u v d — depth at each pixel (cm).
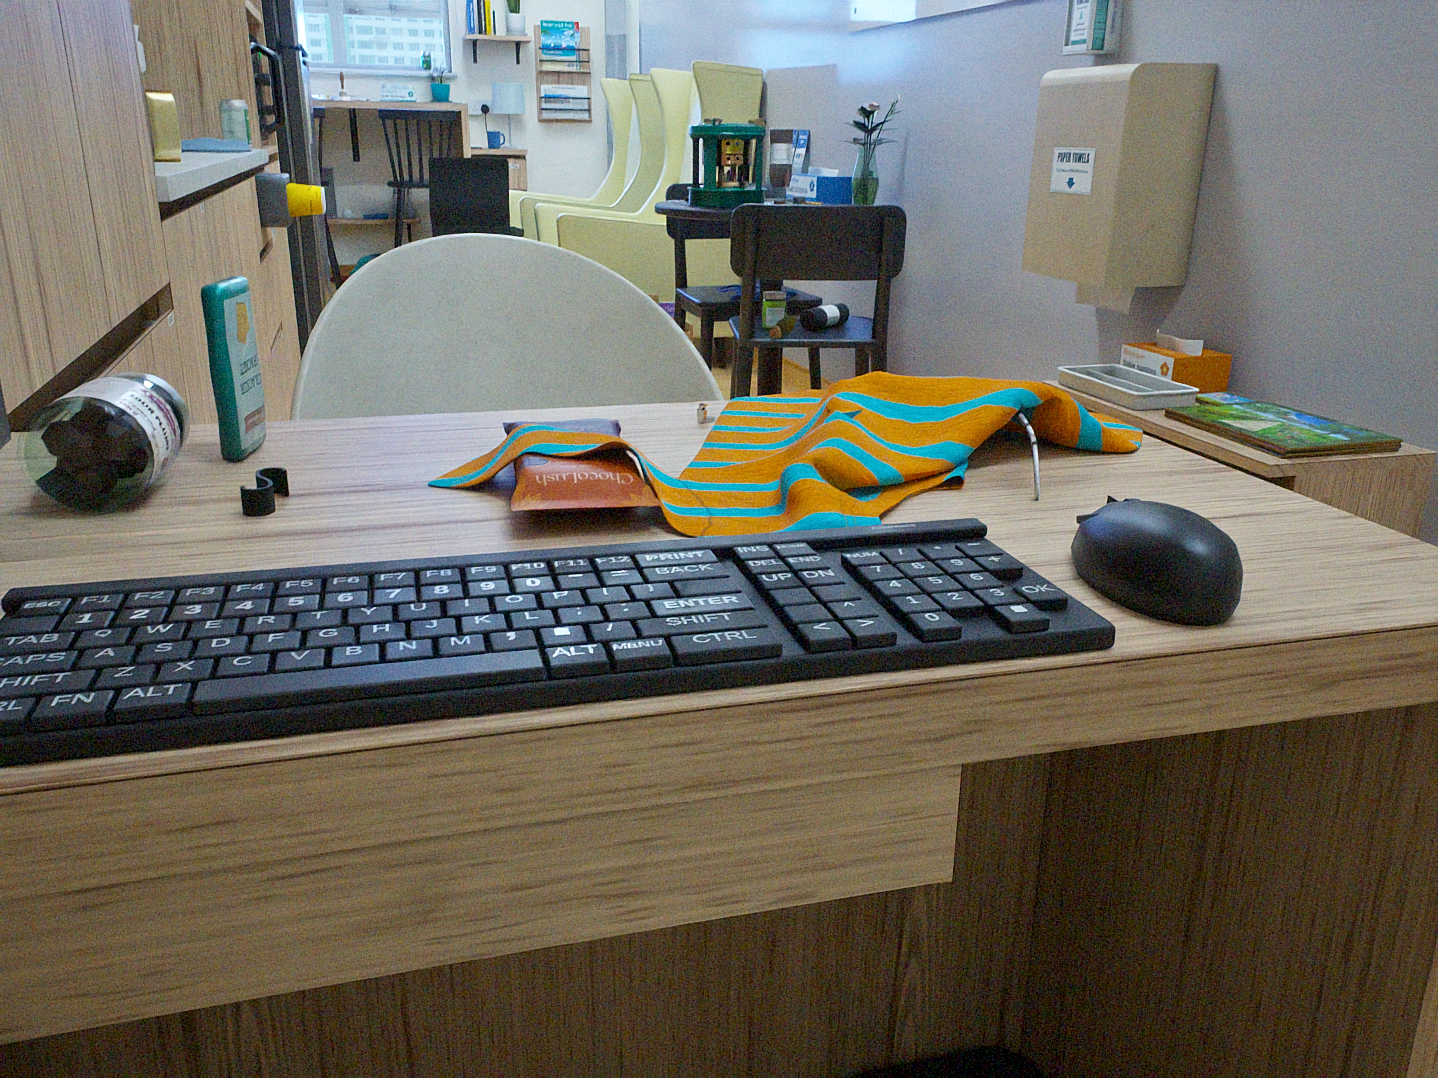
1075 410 77.2
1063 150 241.5
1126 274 231.8
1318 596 55.2
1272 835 69.9
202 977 43.6
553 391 160.7
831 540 57.2
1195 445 192.0
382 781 41.5
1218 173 225.3
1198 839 76.4
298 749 40.6
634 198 586.0
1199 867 76.5
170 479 71.1
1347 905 64.8
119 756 40.0
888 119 362.5
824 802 48.7
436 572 52.1
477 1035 86.4
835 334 314.8
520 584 50.8
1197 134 226.5
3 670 42.4
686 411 90.2
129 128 134.6
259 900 43.3
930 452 72.9
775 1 450.7
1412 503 185.8
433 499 68.0
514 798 43.1
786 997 93.1
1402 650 52.6
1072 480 73.2
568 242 467.0
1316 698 52.1
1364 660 52.2
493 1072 87.8
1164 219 230.3
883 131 366.5
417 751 41.5
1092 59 260.1
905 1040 97.8
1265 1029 71.9
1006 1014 100.0
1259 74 213.7
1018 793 93.0
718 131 328.1
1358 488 182.1
